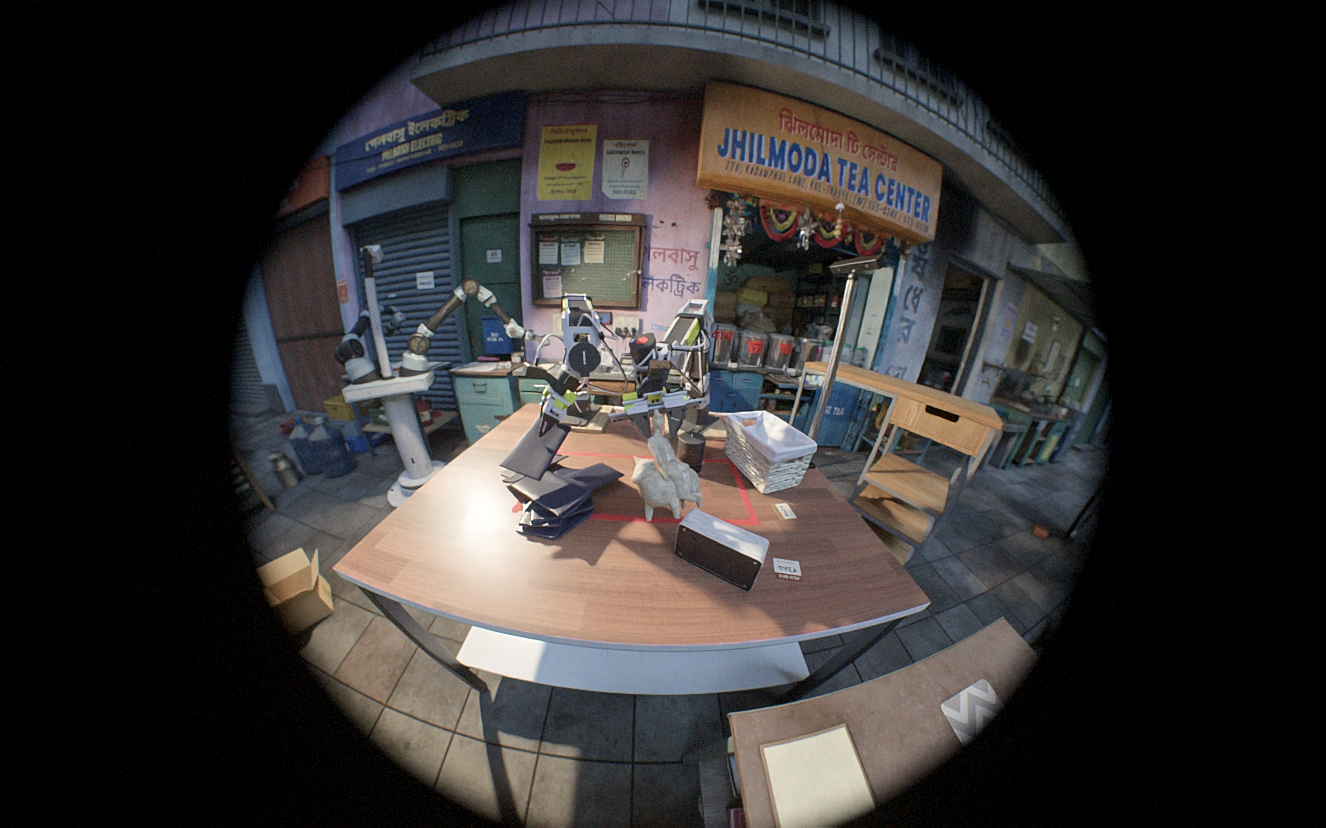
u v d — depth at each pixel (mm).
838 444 2505
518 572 370
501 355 2119
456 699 526
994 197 1287
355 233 1487
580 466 681
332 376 2036
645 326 1968
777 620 329
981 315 2021
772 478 611
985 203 1425
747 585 373
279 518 829
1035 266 1655
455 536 408
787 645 670
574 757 465
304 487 1116
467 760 379
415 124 1095
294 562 555
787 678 574
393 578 296
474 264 1783
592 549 438
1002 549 1112
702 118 1304
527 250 1683
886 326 1942
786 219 1630
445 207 1565
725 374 2187
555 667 573
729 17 967
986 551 1128
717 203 1509
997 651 219
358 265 1618
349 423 1513
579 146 1400
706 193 1585
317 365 1959
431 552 363
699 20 985
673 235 1704
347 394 926
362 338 1860
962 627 746
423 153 1213
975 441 786
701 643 299
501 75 959
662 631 313
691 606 352
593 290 1826
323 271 1571
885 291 1914
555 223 1551
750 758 180
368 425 1583
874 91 931
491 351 2018
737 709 627
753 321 3158
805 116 1174
